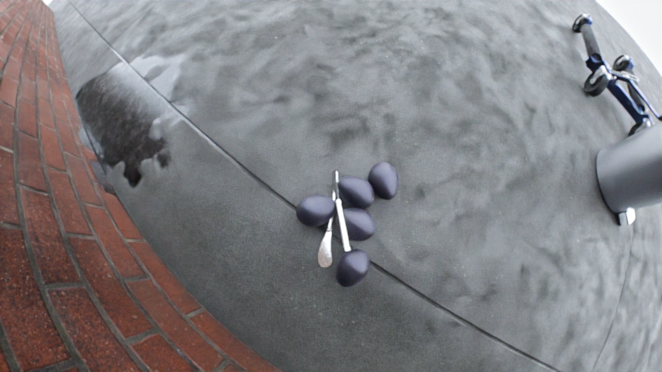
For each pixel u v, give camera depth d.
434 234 0.436
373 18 0.615
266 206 0.450
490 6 0.687
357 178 0.415
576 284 0.387
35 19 0.494
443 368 0.353
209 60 0.567
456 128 0.505
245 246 0.427
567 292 0.383
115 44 0.640
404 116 0.511
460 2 0.675
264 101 0.520
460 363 0.354
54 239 0.175
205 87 0.537
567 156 0.492
